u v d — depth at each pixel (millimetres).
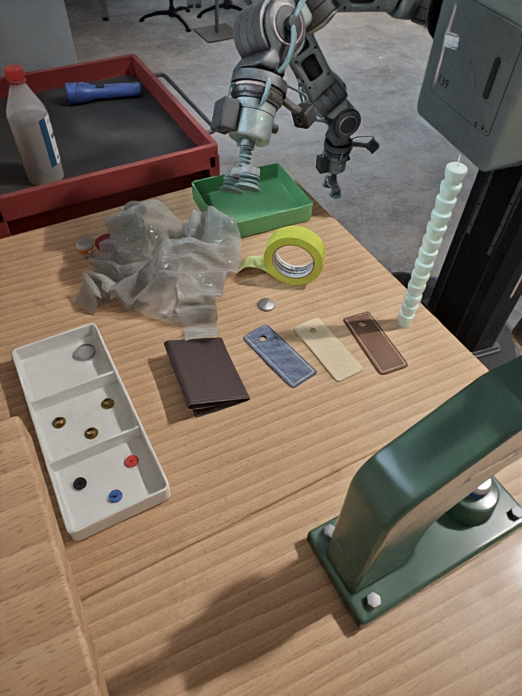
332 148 1262
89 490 590
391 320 775
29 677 155
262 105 635
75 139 1121
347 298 802
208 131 1111
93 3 4011
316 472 616
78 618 166
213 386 665
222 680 481
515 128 908
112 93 1220
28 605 167
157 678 480
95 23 3755
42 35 1300
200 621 511
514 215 1202
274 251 778
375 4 1033
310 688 478
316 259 772
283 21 614
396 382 703
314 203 958
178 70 3292
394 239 2269
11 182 1013
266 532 569
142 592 527
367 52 3545
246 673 485
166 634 503
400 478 384
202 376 671
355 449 636
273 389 690
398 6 1050
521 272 1290
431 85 1067
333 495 598
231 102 629
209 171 1077
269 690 477
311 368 710
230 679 481
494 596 533
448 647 502
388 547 430
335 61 3438
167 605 520
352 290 814
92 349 717
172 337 743
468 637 508
